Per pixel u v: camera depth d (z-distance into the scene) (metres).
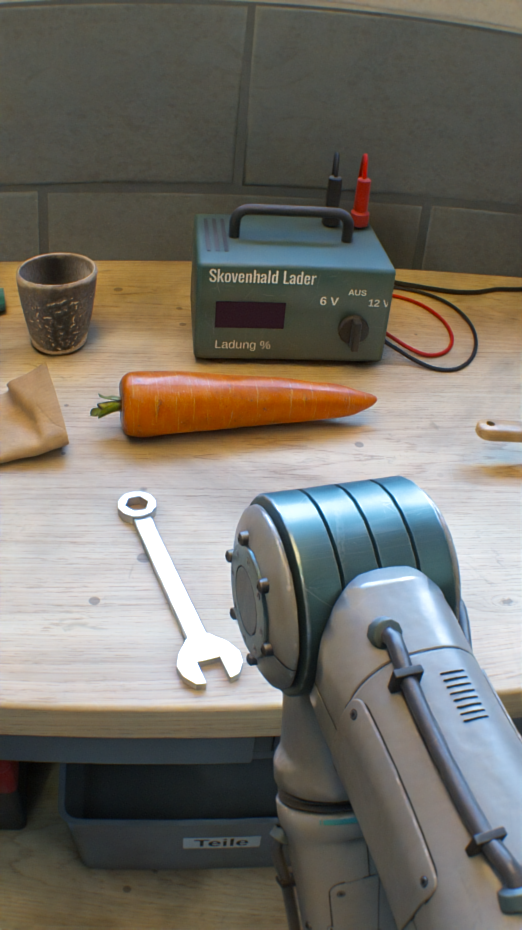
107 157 1.019
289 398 0.786
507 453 0.810
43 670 0.565
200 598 0.633
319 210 0.872
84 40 0.924
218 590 0.641
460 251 1.135
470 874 0.244
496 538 0.708
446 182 1.073
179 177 1.044
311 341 0.890
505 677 0.584
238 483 0.746
